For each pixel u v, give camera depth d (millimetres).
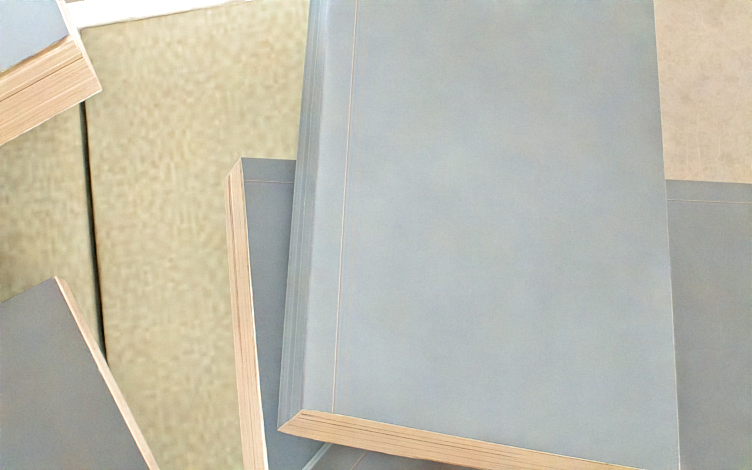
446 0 454
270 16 498
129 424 403
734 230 506
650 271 444
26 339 401
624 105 469
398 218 410
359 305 392
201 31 497
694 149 581
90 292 468
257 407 416
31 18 405
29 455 397
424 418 386
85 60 402
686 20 598
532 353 411
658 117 474
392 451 398
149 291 468
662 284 444
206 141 484
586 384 415
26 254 472
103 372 404
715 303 491
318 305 387
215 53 494
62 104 407
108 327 464
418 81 435
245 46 495
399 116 426
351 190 407
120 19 503
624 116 467
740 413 479
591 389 415
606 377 419
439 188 421
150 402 457
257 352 418
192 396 457
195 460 451
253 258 428
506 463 406
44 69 398
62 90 404
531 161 441
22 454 397
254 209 434
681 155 580
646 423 419
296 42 495
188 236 474
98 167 481
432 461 405
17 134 406
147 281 469
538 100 453
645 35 488
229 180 450
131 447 401
